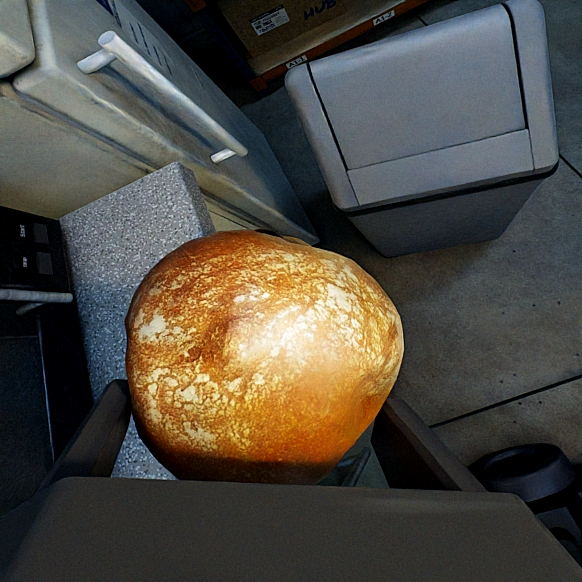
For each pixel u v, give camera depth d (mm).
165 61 816
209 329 112
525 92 550
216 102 1057
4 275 397
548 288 1084
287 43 1564
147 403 114
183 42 1848
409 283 1203
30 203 580
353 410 124
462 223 903
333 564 64
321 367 111
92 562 59
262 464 109
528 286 1101
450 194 661
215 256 128
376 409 139
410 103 575
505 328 1080
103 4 660
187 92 835
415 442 119
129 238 483
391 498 79
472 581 64
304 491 78
